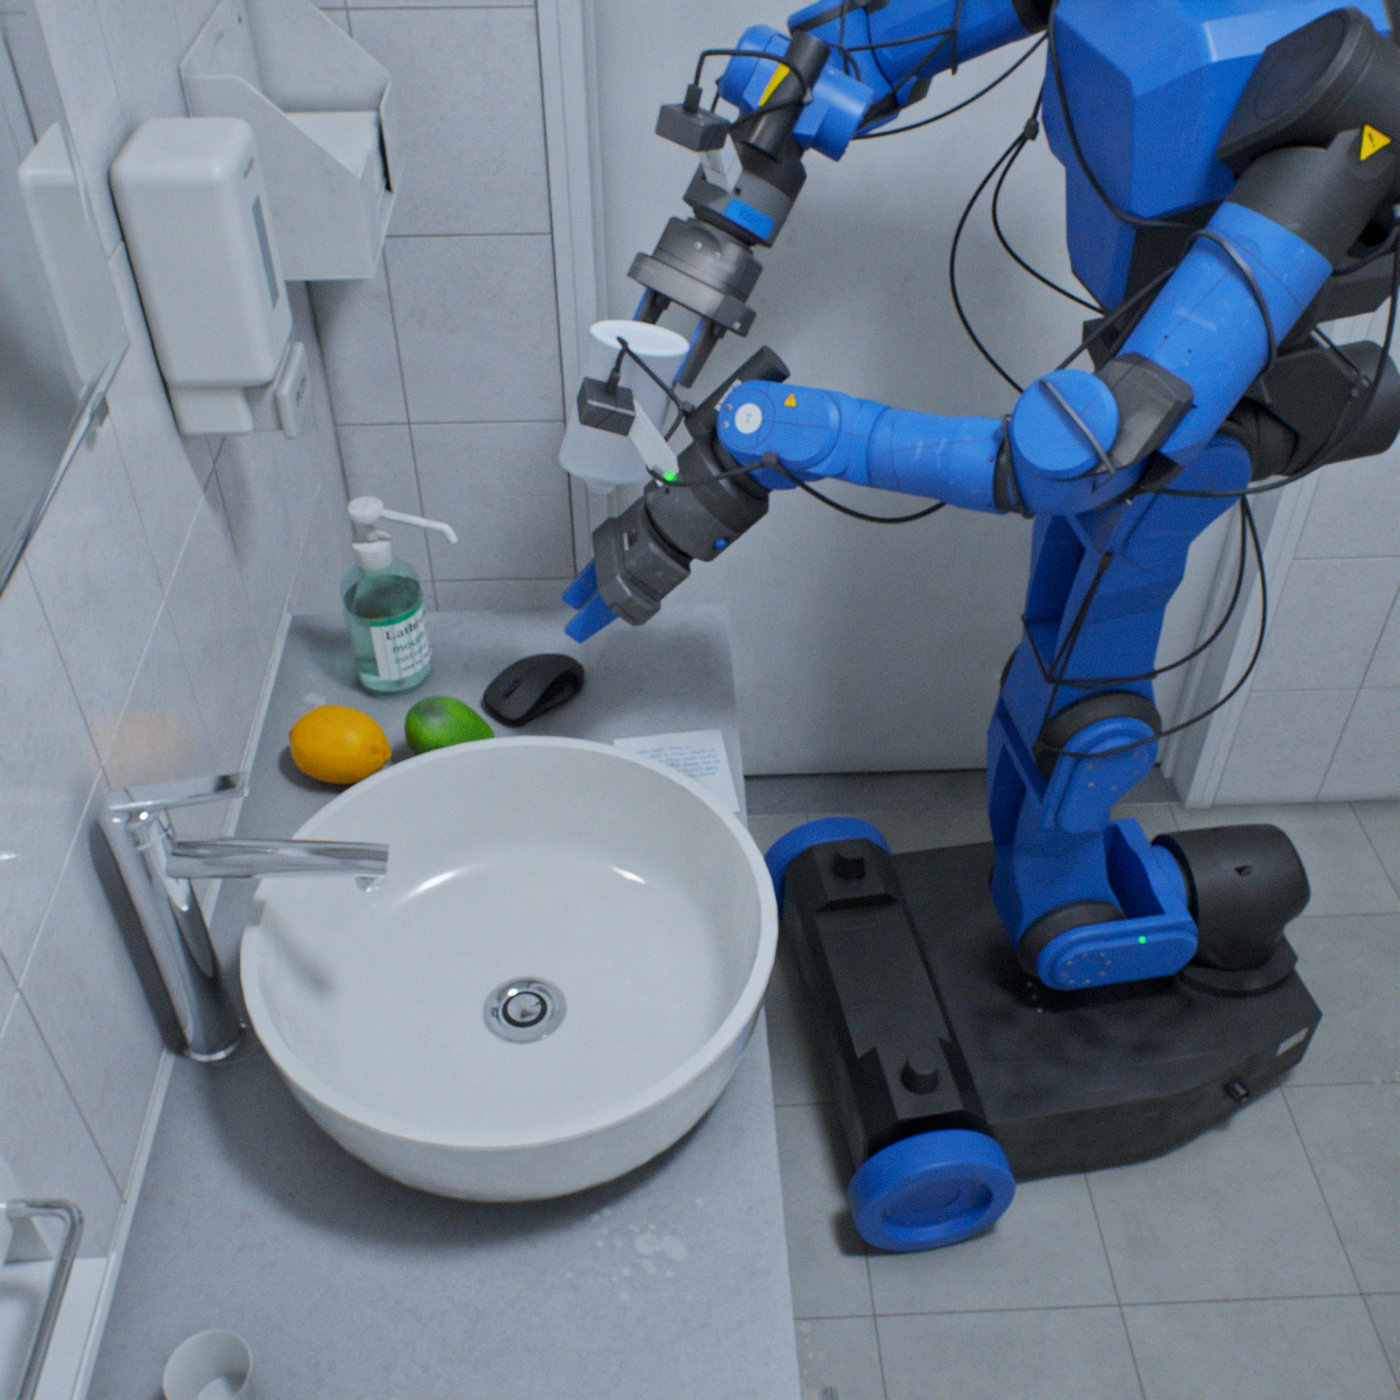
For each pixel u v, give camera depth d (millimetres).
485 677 1535
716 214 1250
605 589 1263
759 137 1200
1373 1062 2062
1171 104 1094
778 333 1939
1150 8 1120
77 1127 995
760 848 2363
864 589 2228
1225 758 2359
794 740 2430
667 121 1143
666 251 1275
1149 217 1154
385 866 1056
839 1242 1859
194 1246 1062
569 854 1298
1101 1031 1895
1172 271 1085
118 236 1124
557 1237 1068
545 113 1635
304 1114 1144
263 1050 1188
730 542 1264
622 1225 1075
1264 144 1009
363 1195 1092
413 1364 999
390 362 1833
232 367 1199
